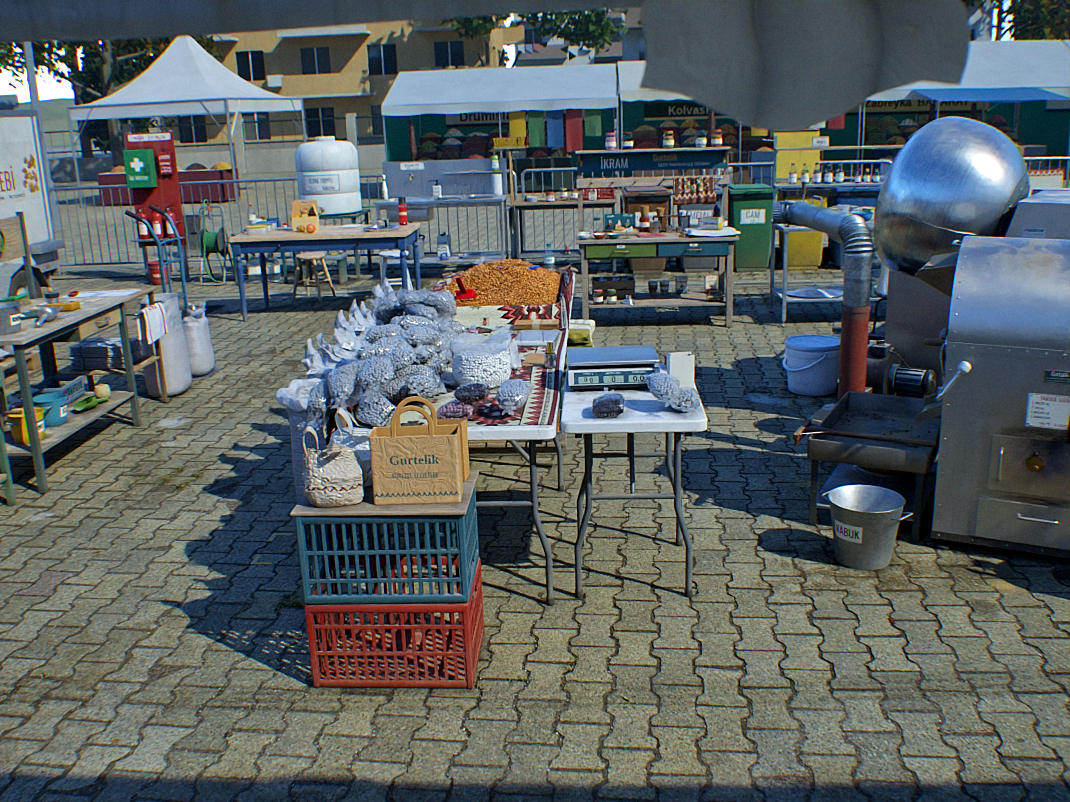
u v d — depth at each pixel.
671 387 3.468
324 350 5.034
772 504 4.604
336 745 2.941
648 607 3.699
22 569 4.183
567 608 3.714
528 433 3.393
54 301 5.524
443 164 11.319
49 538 4.491
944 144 5.046
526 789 2.721
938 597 3.681
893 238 5.226
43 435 5.210
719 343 7.730
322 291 10.656
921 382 5.120
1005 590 3.710
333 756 2.890
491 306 5.052
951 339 3.846
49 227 9.855
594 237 8.158
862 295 4.832
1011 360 3.761
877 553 3.889
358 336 5.624
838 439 4.489
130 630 3.652
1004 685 3.106
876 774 2.722
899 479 4.526
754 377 6.738
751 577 3.902
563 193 11.013
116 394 6.028
